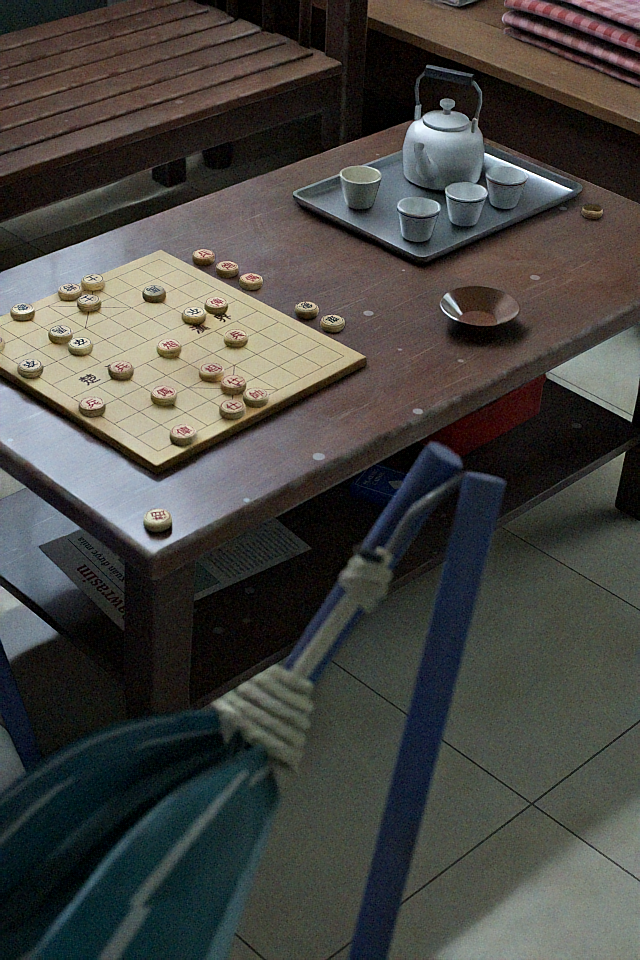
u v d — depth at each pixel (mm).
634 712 2151
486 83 2816
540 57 2792
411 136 2348
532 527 2473
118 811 1102
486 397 1962
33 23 3065
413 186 2373
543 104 2742
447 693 1101
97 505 1723
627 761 2077
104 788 1094
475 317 2065
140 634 1787
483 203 2257
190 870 978
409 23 2903
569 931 1854
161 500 1735
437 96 2912
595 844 1962
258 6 3163
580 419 2448
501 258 2208
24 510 2215
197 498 1740
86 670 2180
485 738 2103
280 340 1988
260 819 1031
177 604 1770
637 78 2708
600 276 2177
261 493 1751
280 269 2160
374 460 1855
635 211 2341
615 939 1847
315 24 3068
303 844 1946
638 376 2839
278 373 1926
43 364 1924
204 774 1002
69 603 2061
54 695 2139
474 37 2858
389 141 2507
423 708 1100
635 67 2677
